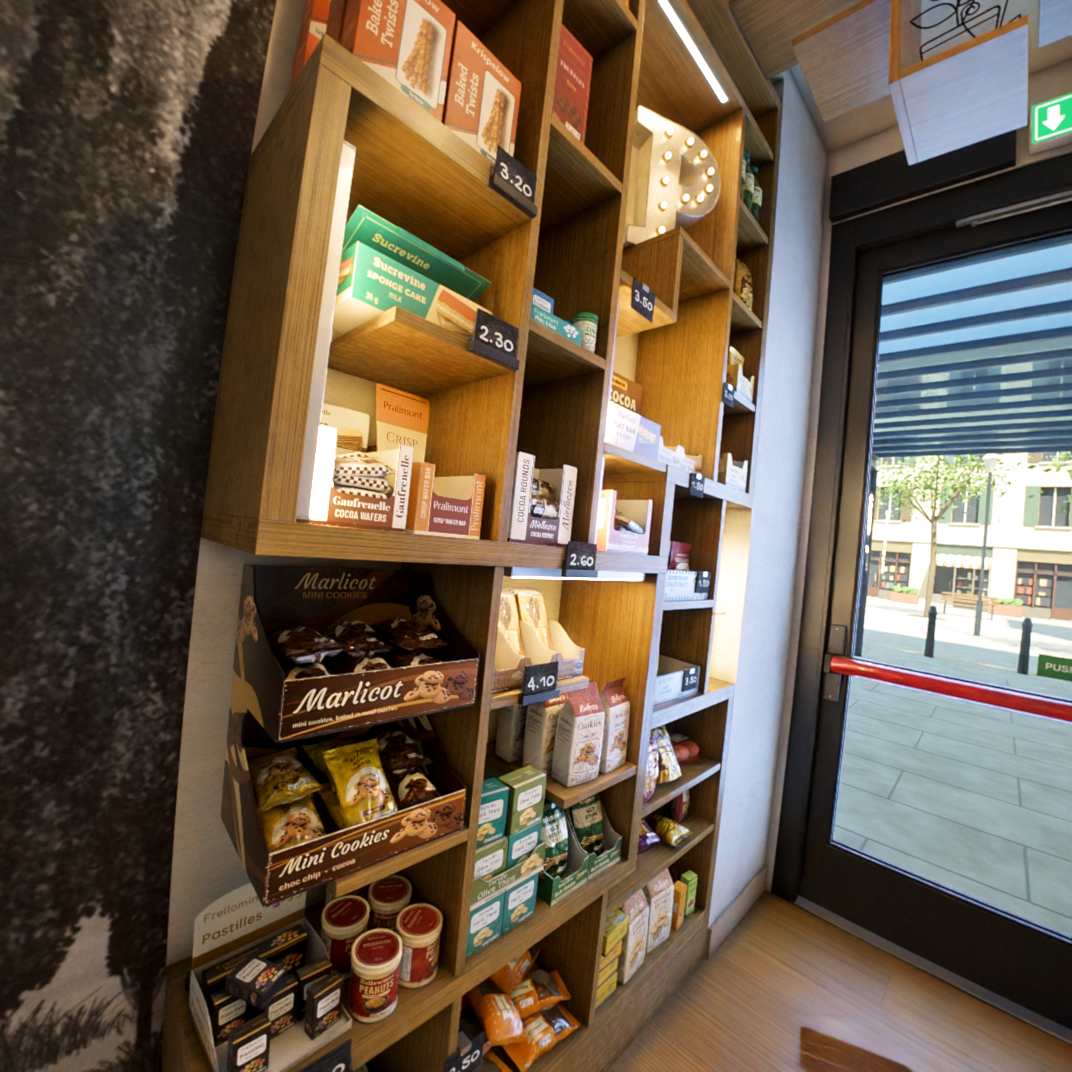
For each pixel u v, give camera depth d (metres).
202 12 0.688
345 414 0.781
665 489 1.148
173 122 0.677
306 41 0.733
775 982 1.433
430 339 0.692
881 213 1.782
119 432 0.663
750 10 1.260
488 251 0.876
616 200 0.977
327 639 0.683
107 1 0.610
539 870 0.934
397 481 0.670
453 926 0.790
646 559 1.104
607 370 0.968
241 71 0.732
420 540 0.682
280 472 0.546
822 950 1.573
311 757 0.778
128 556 0.679
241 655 0.709
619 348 1.479
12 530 0.591
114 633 0.672
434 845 0.734
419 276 0.695
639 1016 1.231
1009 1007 1.369
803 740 1.833
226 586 0.772
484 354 0.731
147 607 0.698
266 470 0.536
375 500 0.649
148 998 0.714
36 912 0.619
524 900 0.915
